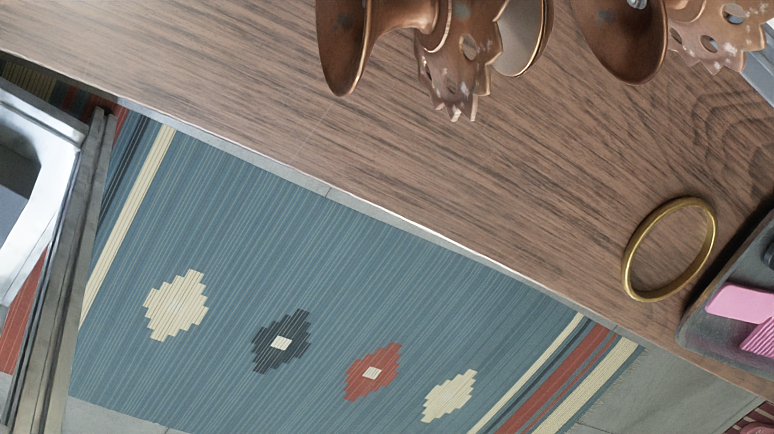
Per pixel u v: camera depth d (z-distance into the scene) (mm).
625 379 1399
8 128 879
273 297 1226
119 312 1248
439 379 1358
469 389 1380
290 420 1422
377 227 1141
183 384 1356
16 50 232
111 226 1141
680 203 257
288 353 1306
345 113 244
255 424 1428
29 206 947
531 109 241
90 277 1203
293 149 253
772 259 273
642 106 237
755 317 298
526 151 251
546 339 1300
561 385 1389
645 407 1471
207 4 222
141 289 1217
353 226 1138
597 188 260
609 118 241
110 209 1123
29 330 571
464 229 273
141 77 238
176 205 1117
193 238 1154
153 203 1116
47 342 537
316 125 247
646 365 1374
